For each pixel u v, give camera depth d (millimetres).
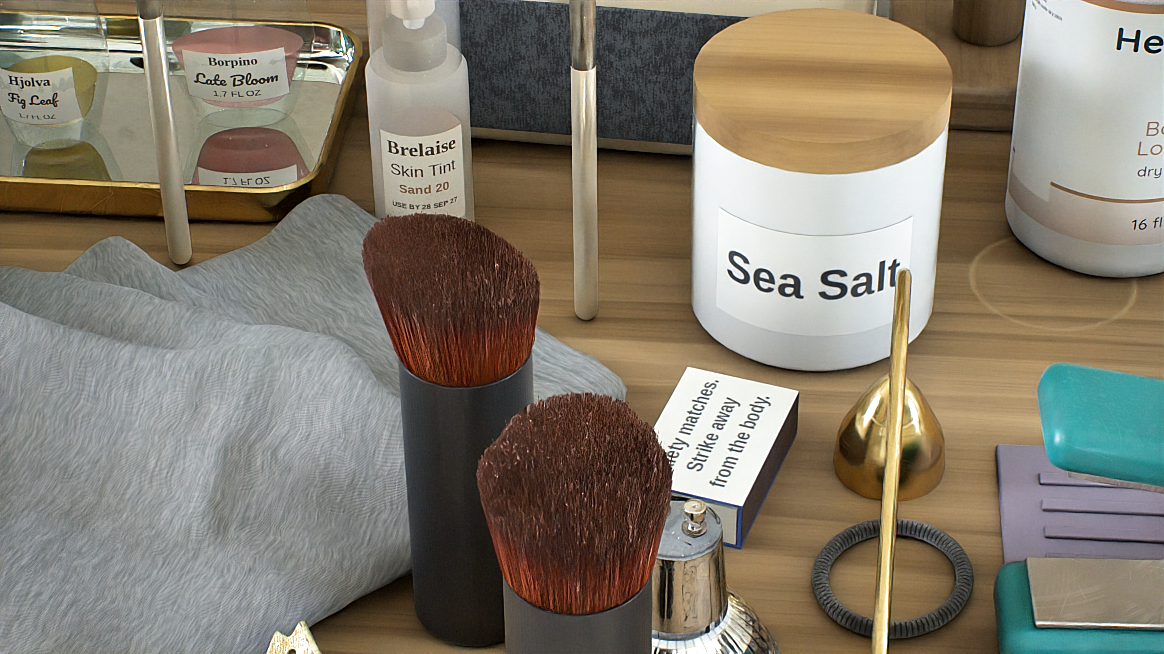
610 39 882
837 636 721
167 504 740
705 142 789
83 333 770
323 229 865
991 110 922
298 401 751
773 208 779
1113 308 843
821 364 810
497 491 589
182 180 849
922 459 761
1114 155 823
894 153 769
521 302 658
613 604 593
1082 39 805
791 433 784
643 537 585
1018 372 816
